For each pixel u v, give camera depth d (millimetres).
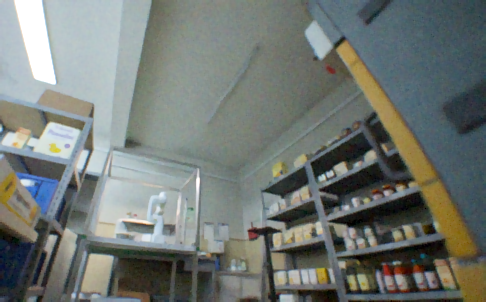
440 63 250
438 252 1481
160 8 2055
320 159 2420
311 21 2110
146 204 3552
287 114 3307
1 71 2678
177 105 3203
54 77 2727
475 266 185
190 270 2662
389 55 319
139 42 2094
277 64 2563
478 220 188
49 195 1181
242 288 3082
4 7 2001
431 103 253
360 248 1713
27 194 840
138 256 2394
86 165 1759
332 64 502
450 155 224
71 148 1411
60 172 1453
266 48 2392
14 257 972
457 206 215
